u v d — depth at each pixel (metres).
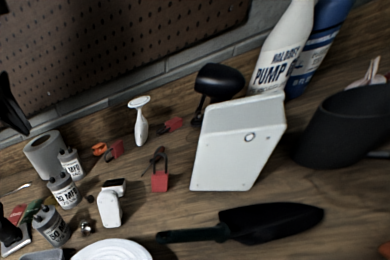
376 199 0.242
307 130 0.286
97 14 0.401
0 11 0.210
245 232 0.270
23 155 0.684
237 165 0.285
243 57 0.448
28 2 0.388
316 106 0.389
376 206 0.237
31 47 0.446
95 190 0.479
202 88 0.326
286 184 0.301
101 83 0.506
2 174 0.761
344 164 0.277
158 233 0.258
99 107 0.574
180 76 0.507
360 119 0.229
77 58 0.462
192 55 0.470
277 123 0.227
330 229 0.239
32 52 0.454
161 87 0.502
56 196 0.430
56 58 0.463
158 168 0.444
